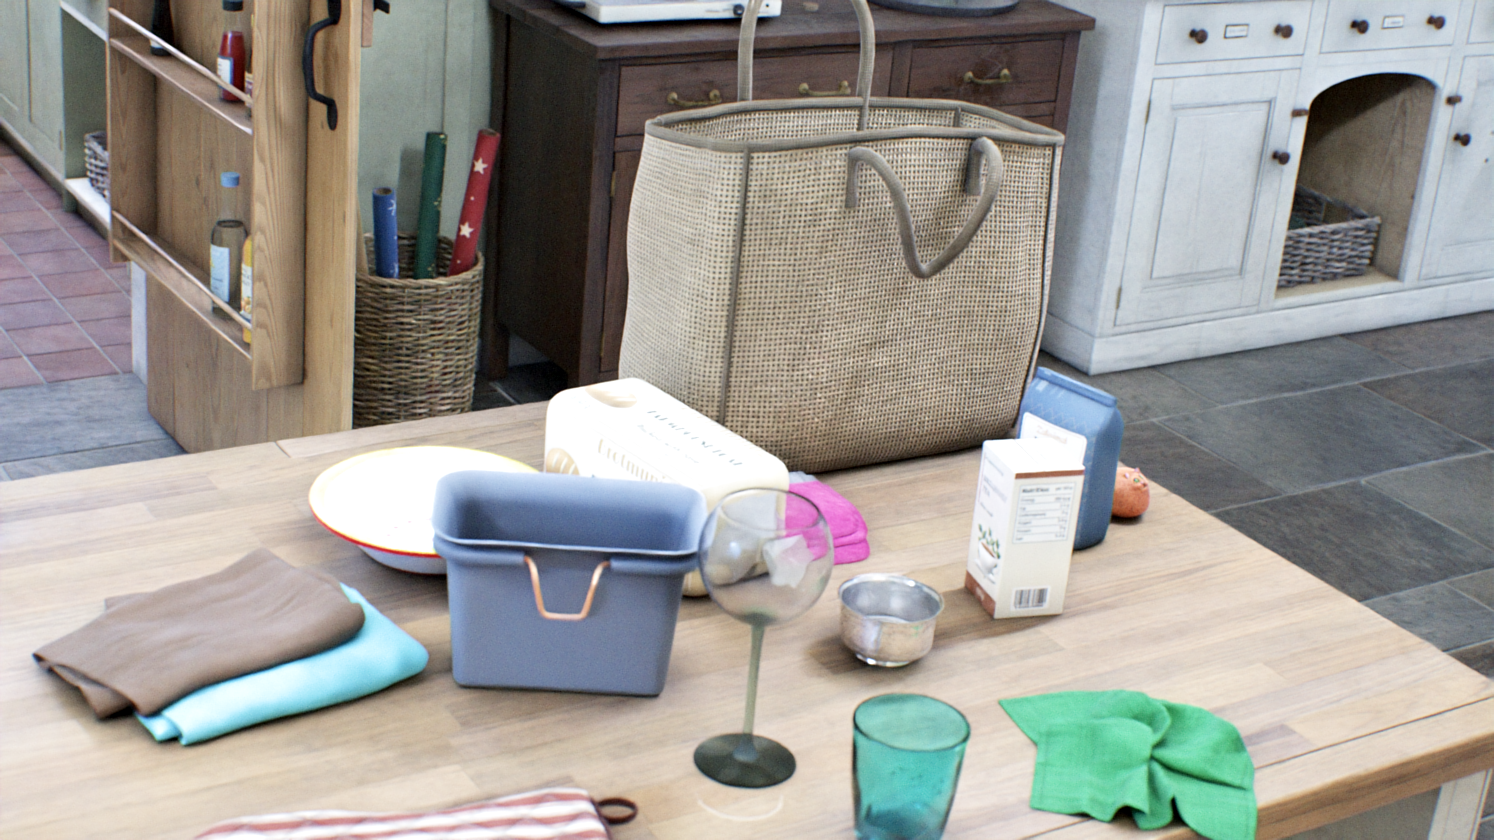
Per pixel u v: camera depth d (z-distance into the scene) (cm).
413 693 175.7
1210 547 213.4
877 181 209.0
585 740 171.5
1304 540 438.6
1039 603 196.6
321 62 351.8
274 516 202.2
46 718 167.5
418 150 455.7
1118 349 512.9
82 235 540.5
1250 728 181.9
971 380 224.7
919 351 220.0
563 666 176.3
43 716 167.7
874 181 208.8
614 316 441.1
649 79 425.0
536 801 158.0
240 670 170.2
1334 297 548.0
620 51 416.9
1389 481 469.7
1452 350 549.9
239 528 199.4
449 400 439.5
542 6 439.7
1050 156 220.4
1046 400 209.1
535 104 443.6
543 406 231.0
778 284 208.6
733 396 212.0
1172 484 458.3
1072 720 180.4
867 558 204.8
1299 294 544.6
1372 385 522.0
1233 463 471.8
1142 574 206.7
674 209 209.2
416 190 458.9
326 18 347.8
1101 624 196.7
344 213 353.0
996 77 470.0
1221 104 503.0
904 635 183.6
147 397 443.9
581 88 426.7
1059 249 515.4
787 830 162.4
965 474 224.3
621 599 173.7
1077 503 193.6
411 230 461.7
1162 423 488.9
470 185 427.5
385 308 426.6
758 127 223.5
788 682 182.4
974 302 221.5
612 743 171.4
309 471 211.6
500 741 170.2
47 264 520.0
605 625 174.9
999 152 210.3
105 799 158.3
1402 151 556.7
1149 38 483.8
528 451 220.2
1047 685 185.7
